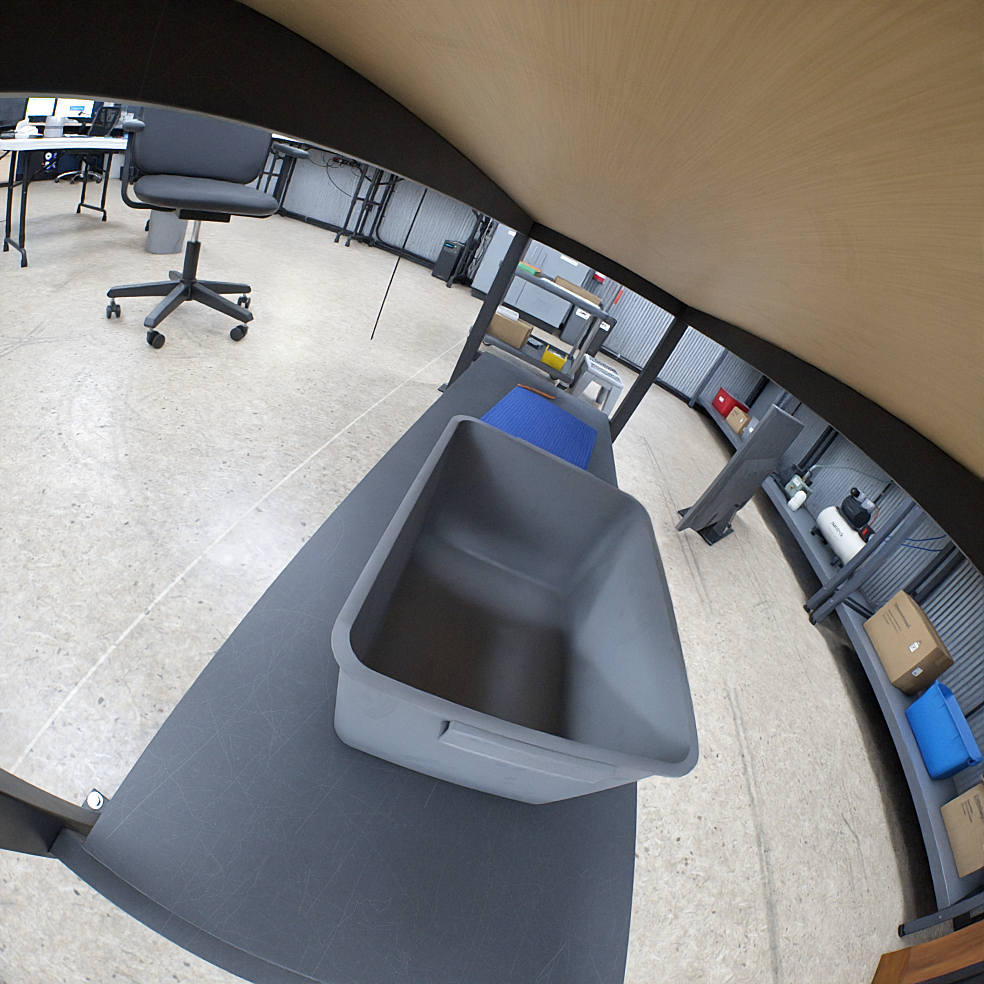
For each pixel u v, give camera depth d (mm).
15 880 133
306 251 2642
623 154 181
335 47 142
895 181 56
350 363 1459
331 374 1338
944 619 1119
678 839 552
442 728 235
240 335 1241
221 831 230
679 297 1113
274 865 228
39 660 356
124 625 479
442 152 372
